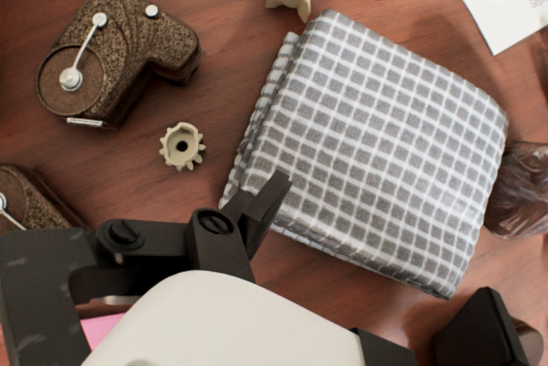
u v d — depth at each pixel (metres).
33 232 0.073
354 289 0.299
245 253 0.087
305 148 0.234
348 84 0.240
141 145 0.276
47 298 0.062
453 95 0.245
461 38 0.328
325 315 0.294
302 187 0.220
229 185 0.269
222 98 0.288
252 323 0.059
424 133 0.240
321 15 0.244
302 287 0.292
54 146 0.265
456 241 0.242
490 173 0.252
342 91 0.239
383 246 0.225
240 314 0.060
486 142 0.250
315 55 0.238
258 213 0.100
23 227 0.217
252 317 0.060
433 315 0.310
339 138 0.238
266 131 0.229
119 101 0.238
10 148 0.258
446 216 0.244
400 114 0.240
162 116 0.279
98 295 0.079
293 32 0.300
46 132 0.264
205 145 0.284
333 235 0.221
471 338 0.115
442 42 0.324
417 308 0.308
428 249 0.234
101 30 0.235
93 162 0.269
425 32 0.321
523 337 0.274
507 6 0.337
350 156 0.238
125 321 0.052
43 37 0.265
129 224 0.083
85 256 0.074
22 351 0.051
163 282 0.064
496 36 0.332
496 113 0.252
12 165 0.224
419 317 0.308
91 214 0.268
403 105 0.241
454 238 0.242
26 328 0.055
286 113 0.236
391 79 0.243
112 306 0.267
